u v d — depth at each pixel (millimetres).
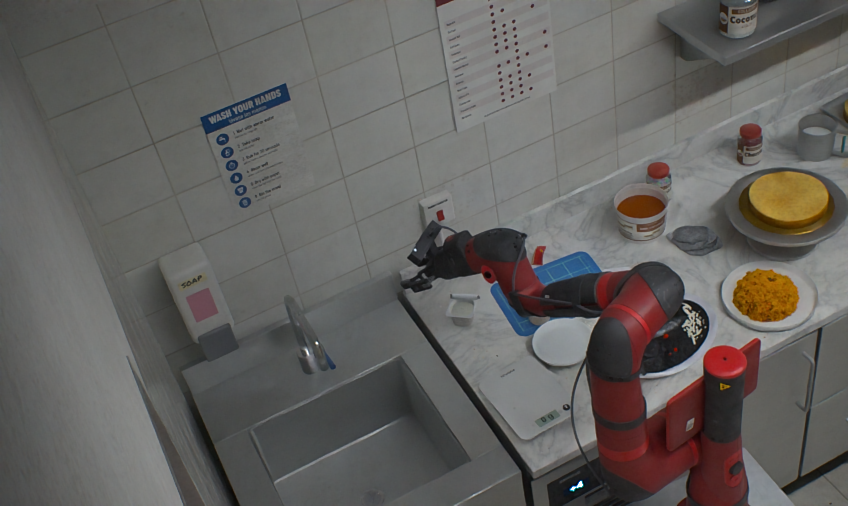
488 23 2551
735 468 2223
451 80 2599
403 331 2835
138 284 2533
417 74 2549
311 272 2758
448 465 2773
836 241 2819
